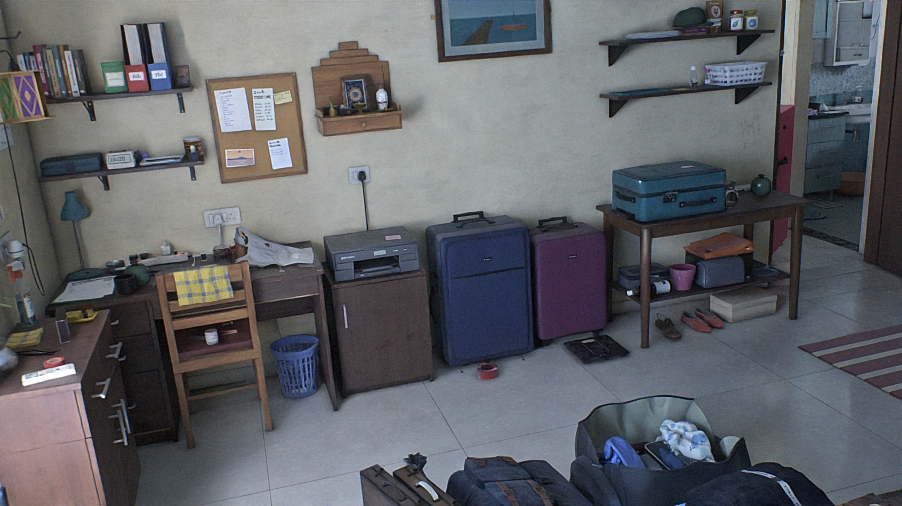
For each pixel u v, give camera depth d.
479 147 4.267
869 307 4.627
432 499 2.418
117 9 3.594
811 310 4.642
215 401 4.006
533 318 4.349
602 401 3.727
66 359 2.604
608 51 4.334
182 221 3.923
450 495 2.640
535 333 4.363
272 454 3.460
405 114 4.103
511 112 4.267
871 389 3.663
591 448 2.804
